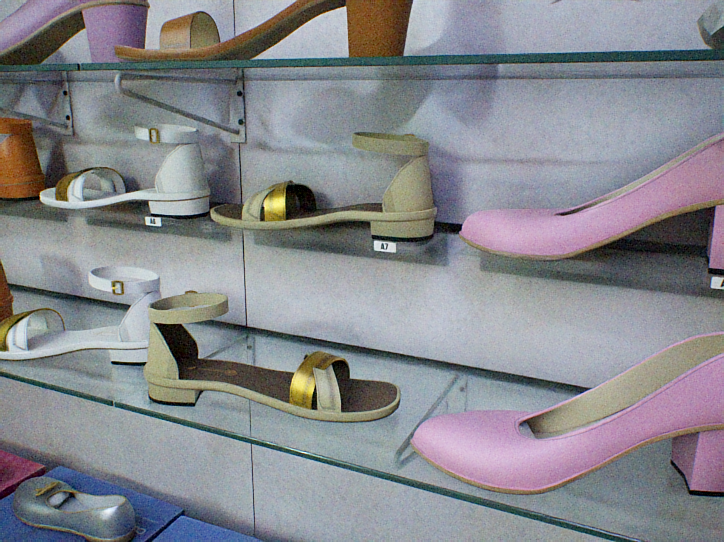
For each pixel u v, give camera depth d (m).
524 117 0.615
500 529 0.729
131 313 0.690
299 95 0.711
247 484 0.880
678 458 0.508
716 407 0.452
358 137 0.611
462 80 0.632
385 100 0.670
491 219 0.574
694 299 0.588
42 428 1.046
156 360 0.605
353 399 0.607
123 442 0.969
